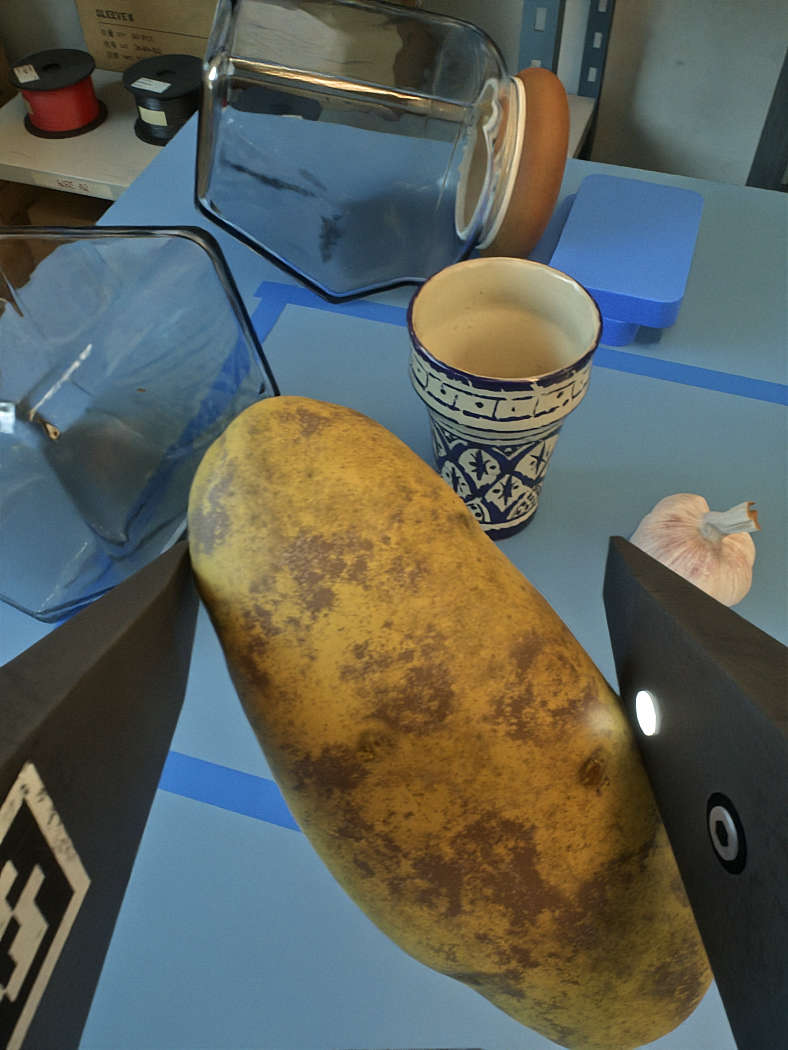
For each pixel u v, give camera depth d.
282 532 0.108
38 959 0.084
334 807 0.111
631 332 0.523
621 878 0.108
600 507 0.454
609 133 1.403
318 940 0.329
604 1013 0.111
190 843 0.352
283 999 0.317
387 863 0.110
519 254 0.534
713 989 0.317
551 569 0.431
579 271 0.514
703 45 1.259
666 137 1.377
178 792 0.365
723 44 1.248
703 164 1.389
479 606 0.109
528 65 0.893
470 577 0.110
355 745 0.106
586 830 0.107
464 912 0.108
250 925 0.333
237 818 0.358
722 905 0.094
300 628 0.107
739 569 0.391
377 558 0.107
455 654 0.106
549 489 0.462
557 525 0.448
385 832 0.109
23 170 1.236
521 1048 0.306
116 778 0.100
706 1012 0.312
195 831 0.355
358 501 0.109
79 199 1.393
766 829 0.084
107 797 0.098
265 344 0.535
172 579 0.114
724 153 1.365
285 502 0.109
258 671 0.110
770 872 0.084
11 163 1.238
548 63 0.885
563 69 1.351
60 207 1.380
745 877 0.089
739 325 0.540
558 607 0.418
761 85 1.272
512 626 0.110
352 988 0.319
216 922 0.333
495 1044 0.307
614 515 0.451
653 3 1.239
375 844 0.110
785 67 1.139
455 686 0.105
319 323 0.546
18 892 0.080
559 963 0.108
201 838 0.353
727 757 0.090
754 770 0.085
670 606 0.104
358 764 0.106
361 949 0.327
